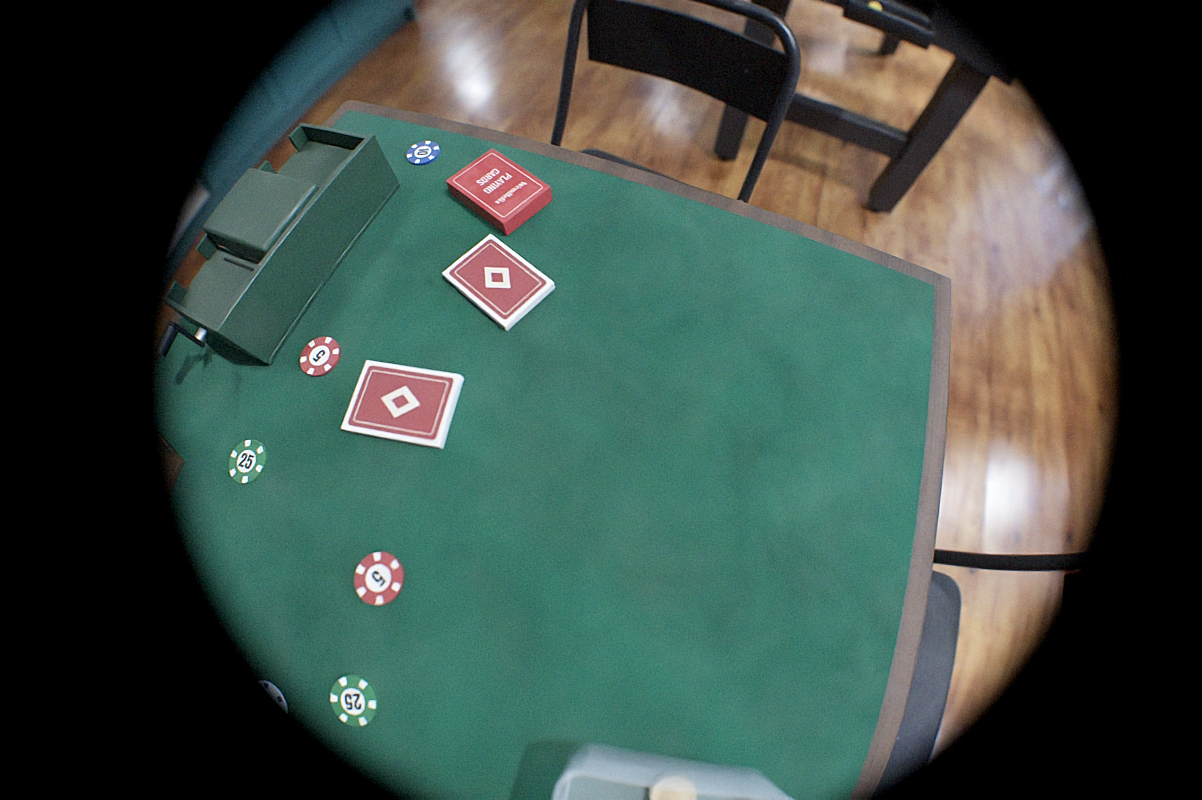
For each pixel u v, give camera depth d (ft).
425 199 1.427
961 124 5.767
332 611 0.936
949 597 1.881
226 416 1.094
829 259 1.426
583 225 1.416
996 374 4.093
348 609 0.941
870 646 0.979
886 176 4.331
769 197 4.782
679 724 0.898
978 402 3.954
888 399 1.239
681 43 2.139
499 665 0.925
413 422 1.100
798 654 0.968
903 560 1.063
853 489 1.131
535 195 1.375
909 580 1.050
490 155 1.438
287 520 1.006
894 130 3.975
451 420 1.139
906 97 5.878
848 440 1.183
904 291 1.398
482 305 1.245
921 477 1.160
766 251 1.421
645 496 1.094
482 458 1.106
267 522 0.999
